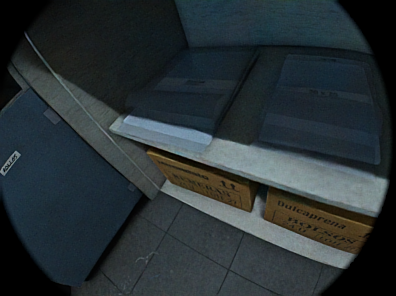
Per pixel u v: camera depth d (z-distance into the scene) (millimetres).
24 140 384
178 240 719
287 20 472
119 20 446
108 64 456
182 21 643
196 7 575
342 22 391
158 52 593
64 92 444
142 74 560
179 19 636
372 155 231
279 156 294
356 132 264
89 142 539
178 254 680
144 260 695
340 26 403
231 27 574
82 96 419
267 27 517
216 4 536
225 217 625
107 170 617
